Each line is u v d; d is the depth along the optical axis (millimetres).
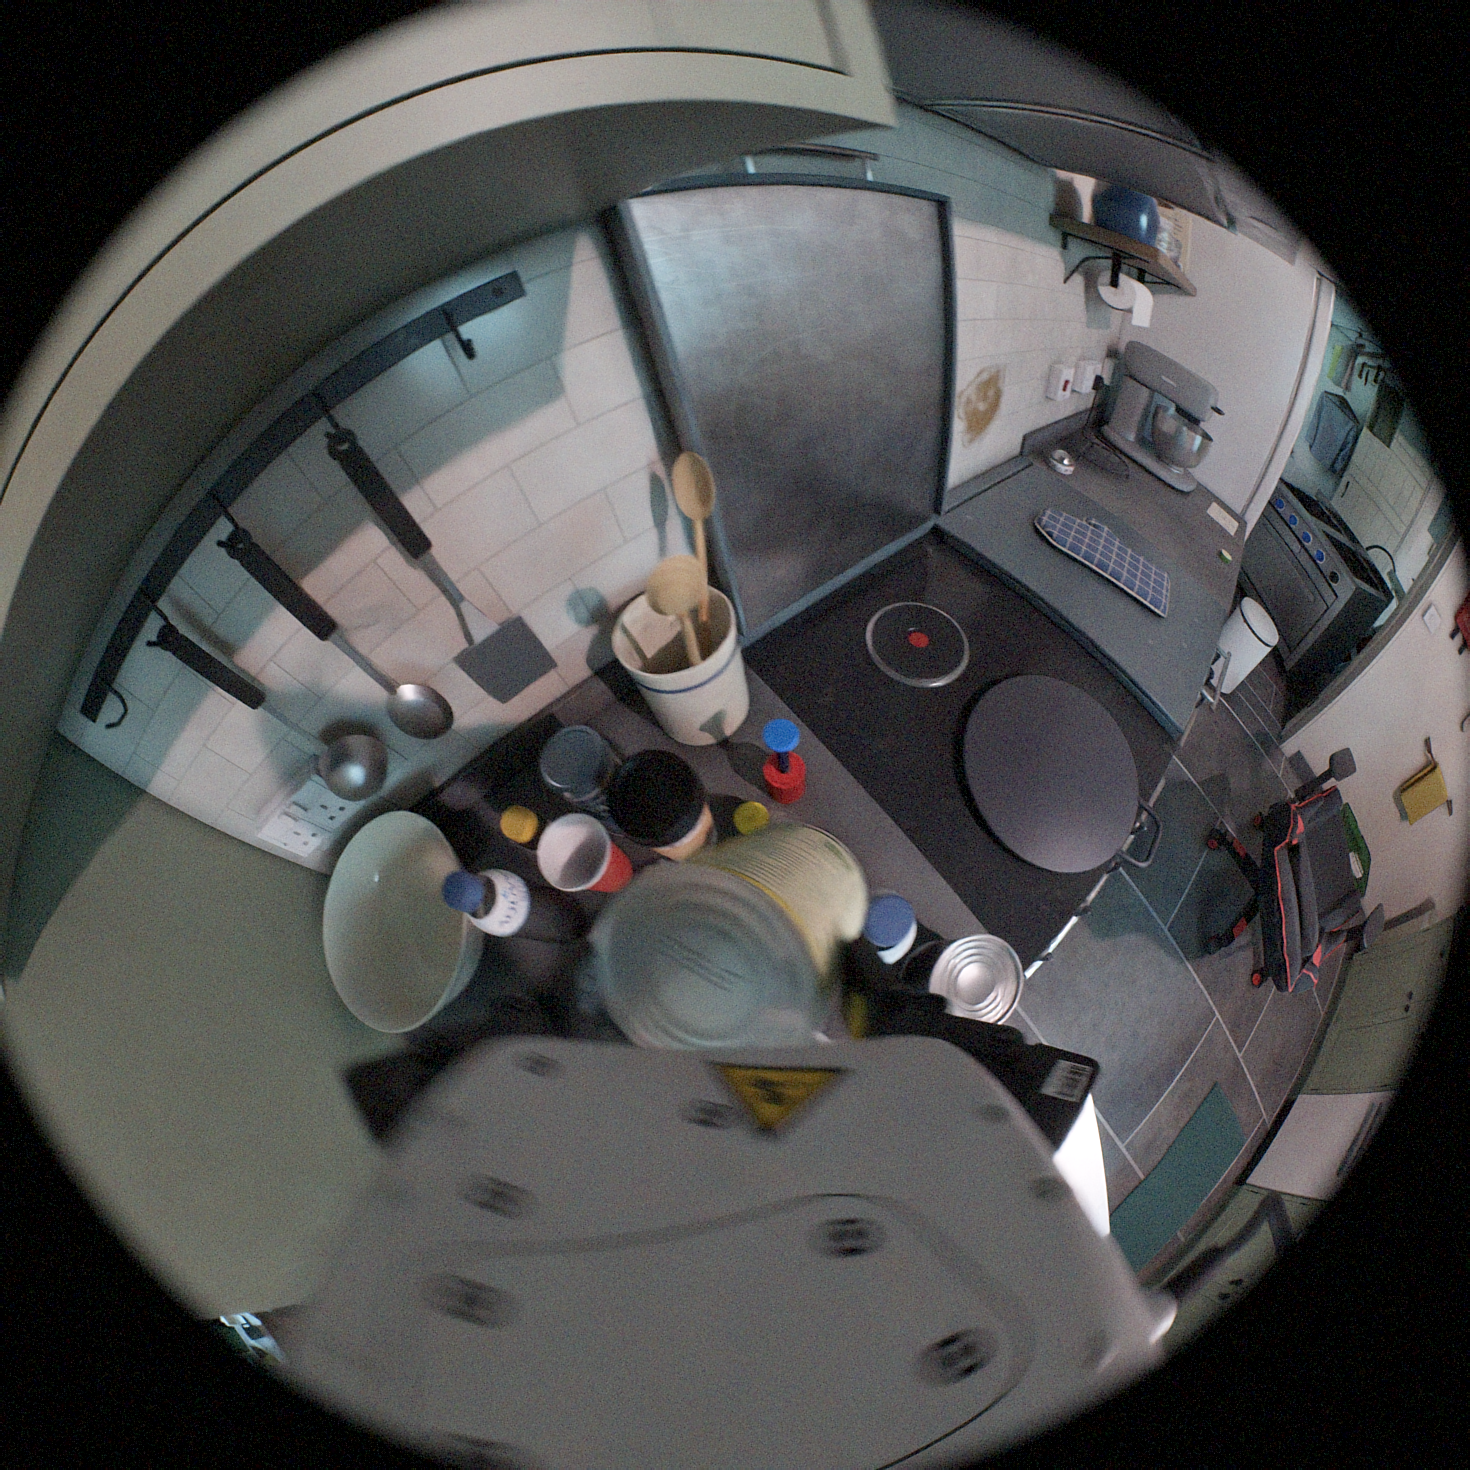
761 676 636
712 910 123
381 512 254
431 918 513
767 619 620
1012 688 529
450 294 190
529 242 189
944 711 554
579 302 250
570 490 388
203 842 304
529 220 125
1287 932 280
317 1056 297
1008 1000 273
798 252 255
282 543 243
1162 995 807
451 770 550
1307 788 566
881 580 682
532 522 390
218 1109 129
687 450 380
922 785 515
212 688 259
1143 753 451
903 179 207
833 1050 69
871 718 572
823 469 477
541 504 382
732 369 333
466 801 591
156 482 80
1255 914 676
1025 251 320
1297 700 978
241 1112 152
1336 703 548
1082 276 380
